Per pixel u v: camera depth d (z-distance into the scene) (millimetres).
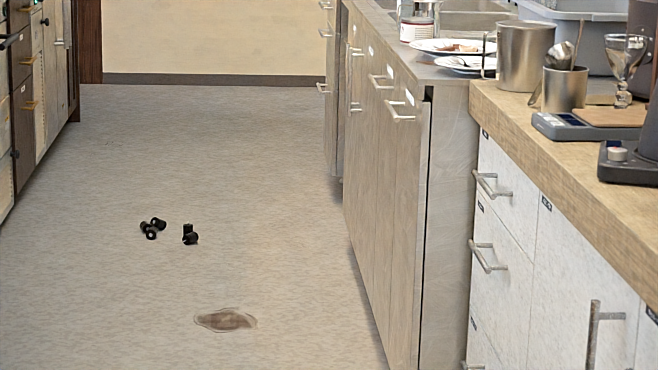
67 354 3167
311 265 3928
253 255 4012
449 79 2357
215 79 7048
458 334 2498
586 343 1632
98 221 4342
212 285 3716
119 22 6924
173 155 5352
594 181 1605
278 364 3141
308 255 4028
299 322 3435
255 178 4998
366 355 3215
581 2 2743
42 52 4857
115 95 6684
